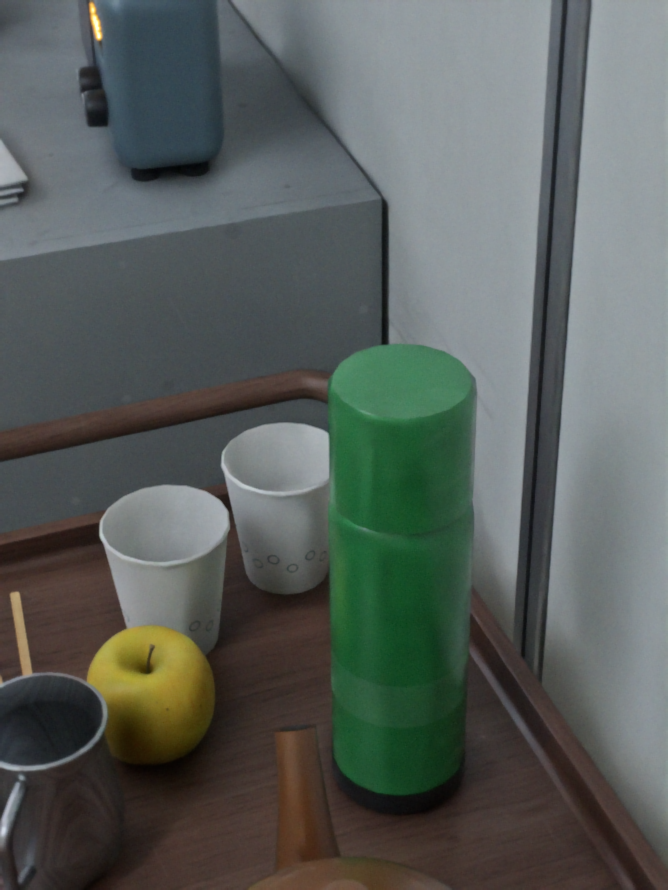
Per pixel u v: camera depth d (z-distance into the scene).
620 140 0.894
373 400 0.836
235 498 1.101
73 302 1.245
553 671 1.142
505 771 1.002
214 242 1.255
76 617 1.121
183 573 1.029
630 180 0.892
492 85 1.048
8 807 0.868
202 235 1.249
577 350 1.001
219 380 1.322
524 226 1.042
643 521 0.958
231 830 0.967
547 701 1.018
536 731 1.020
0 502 1.320
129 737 0.980
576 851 0.951
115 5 1.215
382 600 0.884
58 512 1.342
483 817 0.973
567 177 0.958
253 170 1.320
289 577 1.126
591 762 0.976
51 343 1.258
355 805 0.982
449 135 1.137
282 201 1.276
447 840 0.959
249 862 0.948
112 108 1.264
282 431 1.141
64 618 1.120
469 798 0.985
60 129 1.387
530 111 1.000
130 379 1.296
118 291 1.252
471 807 0.979
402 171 1.244
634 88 0.868
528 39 0.983
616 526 0.995
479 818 0.972
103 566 1.164
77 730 0.946
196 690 0.983
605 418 0.981
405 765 0.950
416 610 0.887
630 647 1.010
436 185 1.180
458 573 0.890
